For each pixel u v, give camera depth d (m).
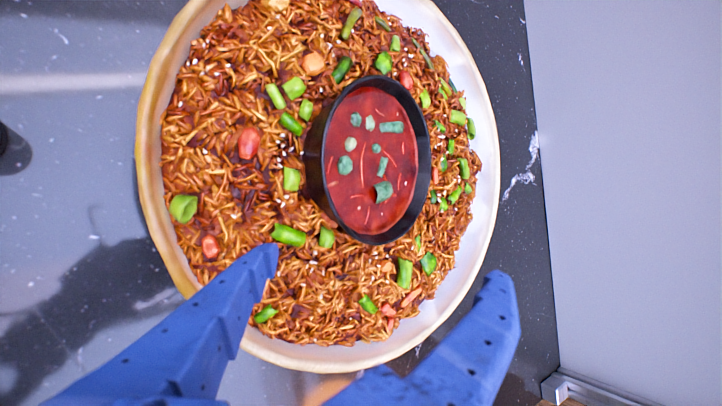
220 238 0.151
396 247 0.185
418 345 0.281
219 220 0.149
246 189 0.152
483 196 0.244
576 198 0.345
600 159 0.321
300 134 0.158
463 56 0.224
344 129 0.155
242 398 0.209
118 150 0.175
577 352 0.373
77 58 0.166
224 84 0.149
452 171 0.210
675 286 0.292
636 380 0.330
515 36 0.344
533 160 0.361
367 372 0.062
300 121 0.157
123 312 0.177
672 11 0.261
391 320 0.198
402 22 0.216
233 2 0.159
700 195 0.268
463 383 0.073
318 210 0.161
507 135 0.338
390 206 0.180
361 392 0.058
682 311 0.291
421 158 0.193
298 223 0.156
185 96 0.145
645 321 0.315
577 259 0.355
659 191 0.289
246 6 0.166
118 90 0.175
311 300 0.164
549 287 0.379
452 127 0.215
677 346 0.298
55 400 0.064
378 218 0.174
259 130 0.152
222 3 0.153
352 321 0.184
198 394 0.081
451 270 0.230
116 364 0.076
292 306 0.167
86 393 0.067
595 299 0.348
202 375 0.082
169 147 0.146
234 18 0.160
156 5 0.183
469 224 0.244
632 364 0.330
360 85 0.158
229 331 0.094
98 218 0.171
